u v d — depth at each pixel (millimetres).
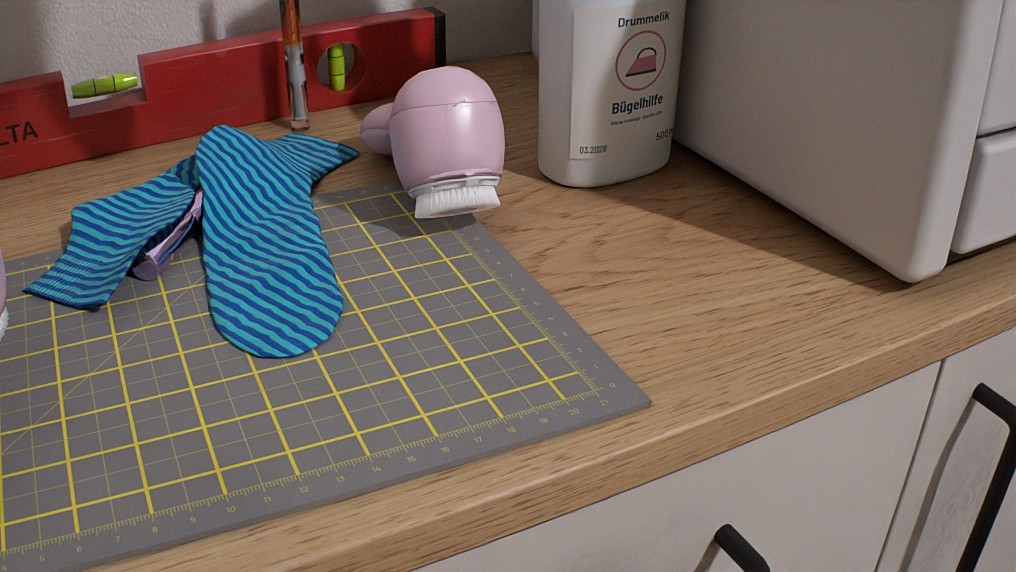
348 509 312
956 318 411
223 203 476
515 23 718
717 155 522
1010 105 393
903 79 391
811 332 401
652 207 501
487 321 403
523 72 684
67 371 370
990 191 411
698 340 396
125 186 525
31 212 499
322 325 396
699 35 510
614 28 473
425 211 450
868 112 414
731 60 491
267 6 625
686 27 518
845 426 418
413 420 348
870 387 398
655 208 500
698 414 355
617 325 406
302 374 371
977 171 403
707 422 354
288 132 589
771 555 441
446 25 692
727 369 379
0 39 552
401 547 309
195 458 328
